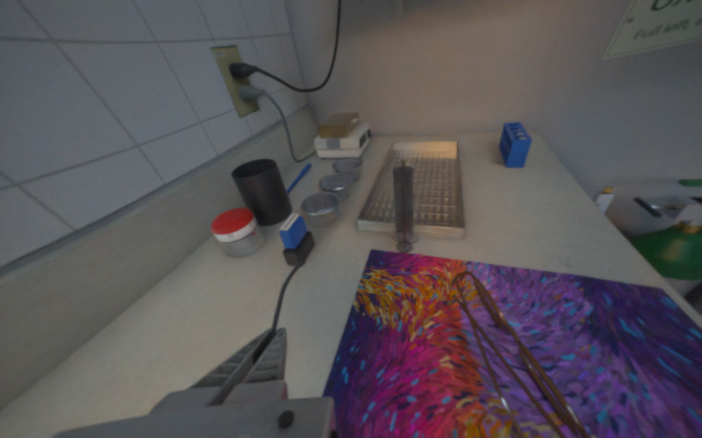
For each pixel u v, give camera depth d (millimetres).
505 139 537
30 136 274
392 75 662
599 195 576
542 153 523
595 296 265
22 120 270
